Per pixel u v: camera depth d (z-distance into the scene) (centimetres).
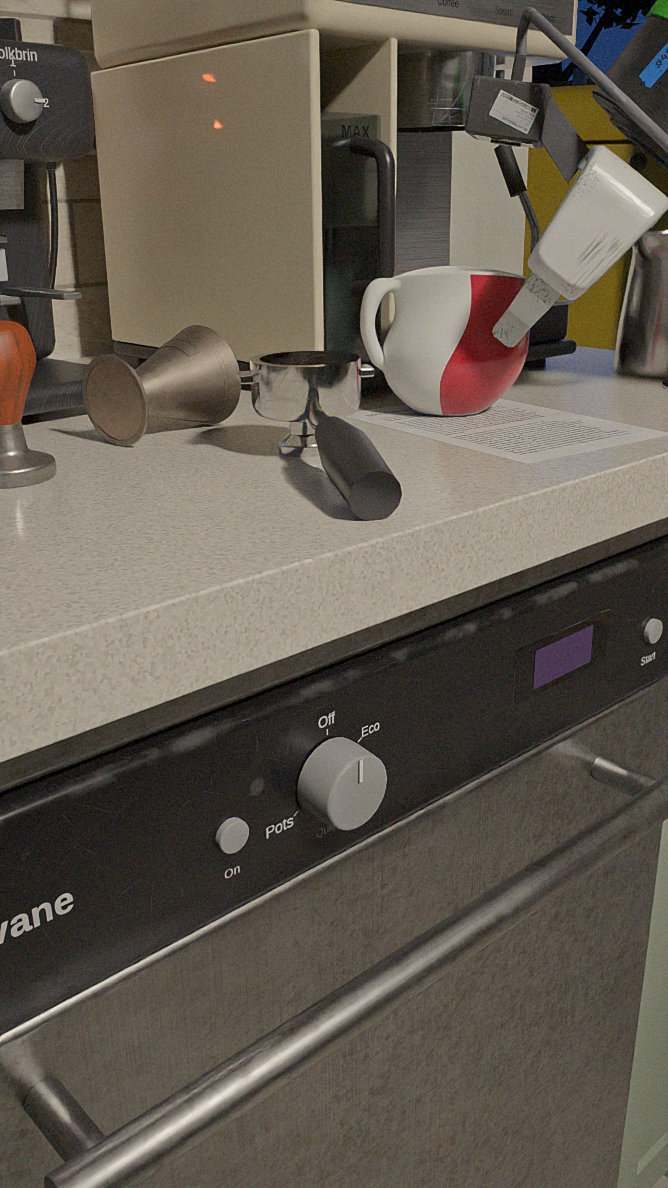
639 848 74.8
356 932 54.7
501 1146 72.6
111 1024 44.6
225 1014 49.4
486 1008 66.0
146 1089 47.1
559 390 78.0
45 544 44.6
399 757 52.6
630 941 77.9
